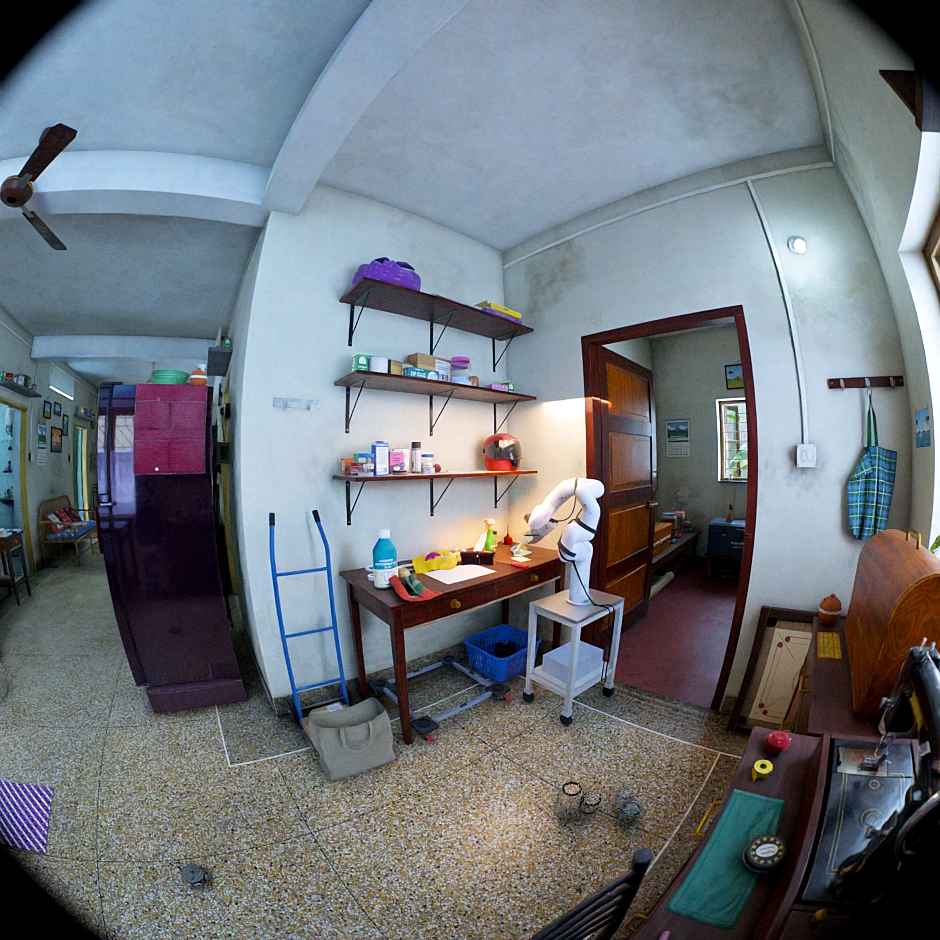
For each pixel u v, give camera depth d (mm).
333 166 1467
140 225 1424
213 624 1473
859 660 472
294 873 565
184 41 392
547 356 2268
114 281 1914
